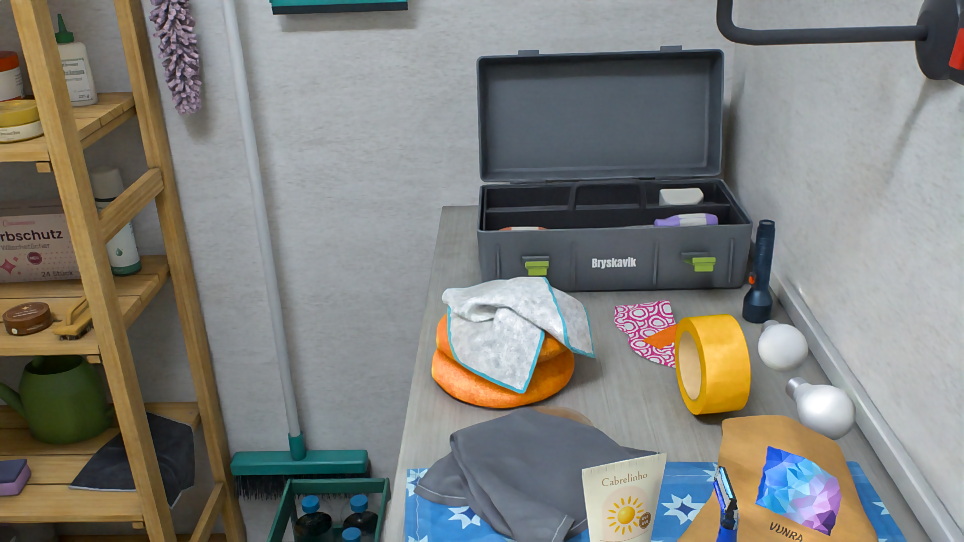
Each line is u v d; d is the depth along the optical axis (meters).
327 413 1.850
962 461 0.771
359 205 1.646
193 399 1.841
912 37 0.770
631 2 1.479
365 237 1.674
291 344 1.779
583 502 0.855
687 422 0.985
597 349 1.139
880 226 0.932
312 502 1.740
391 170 1.615
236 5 1.492
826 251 1.094
